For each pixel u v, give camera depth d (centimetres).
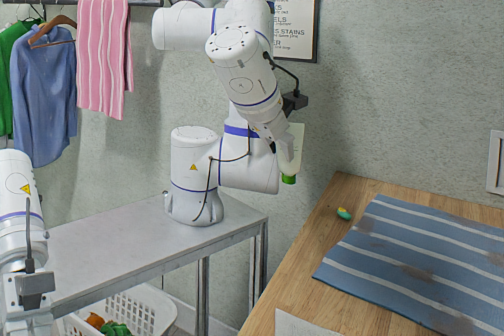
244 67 79.7
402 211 131.9
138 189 226.6
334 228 124.5
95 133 243.4
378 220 127.3
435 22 139.4
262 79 81.6
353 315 92.1
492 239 116.6
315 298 97.3
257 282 145.2
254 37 79.5
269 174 129.4
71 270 119.2
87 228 139.6
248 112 86.4
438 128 141.3
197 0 107.2
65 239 133.8
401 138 148.3
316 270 105.9
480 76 133.3
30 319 59.6
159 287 223.2
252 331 88.6
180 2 105.6
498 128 131.6
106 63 193.6
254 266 146.5
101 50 196.7
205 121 197.2
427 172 144.3
